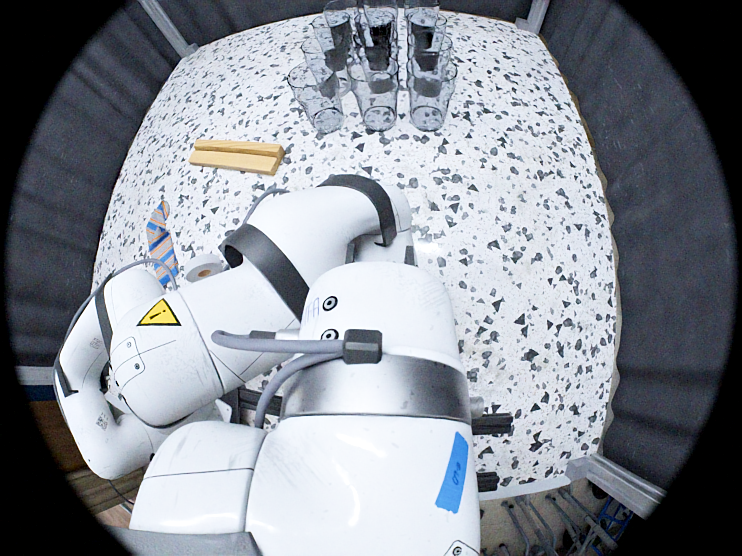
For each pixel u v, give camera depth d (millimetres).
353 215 205
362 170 511
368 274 127
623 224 396
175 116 622
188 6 491
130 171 606
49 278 376
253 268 184
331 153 525
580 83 465
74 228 474
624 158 376
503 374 422
